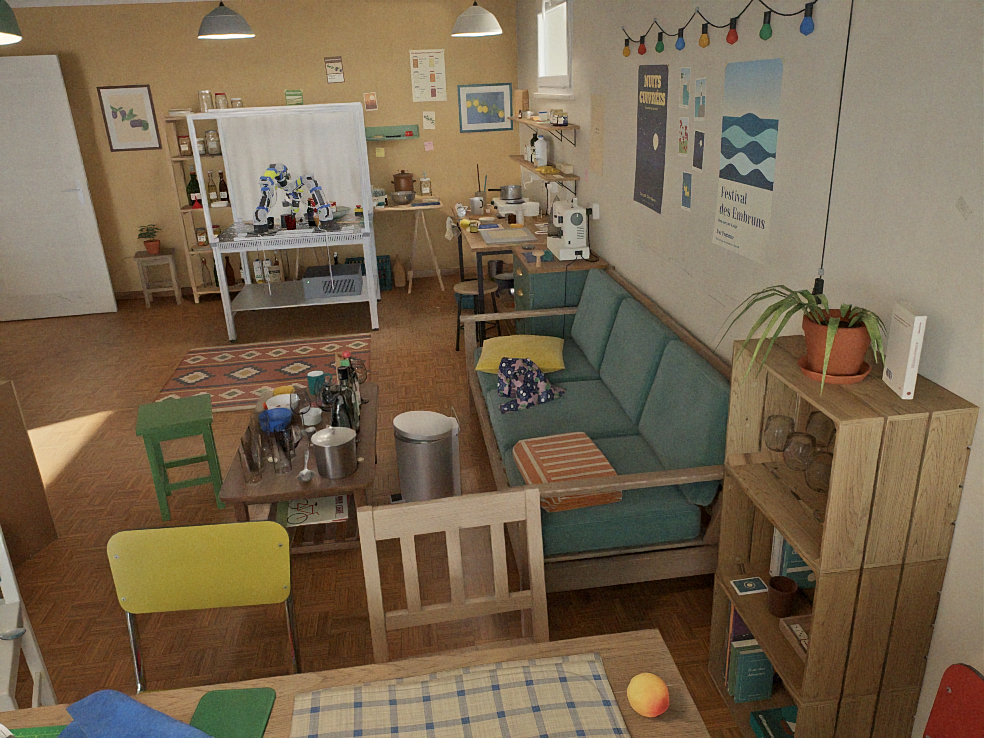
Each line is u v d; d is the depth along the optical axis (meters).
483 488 3.404
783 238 2.215
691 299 2.985
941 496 1.559
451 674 1.320
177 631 2.588
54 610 2.724
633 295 3.518
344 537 3.083
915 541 1.593
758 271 2.392
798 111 2.071
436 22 6.400
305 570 2.883
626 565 2.413
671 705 1.241
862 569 1.606
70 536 3.181
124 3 6.051
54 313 6.375
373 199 6.560
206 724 1.241
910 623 1.675
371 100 6.552
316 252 6.957
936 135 1.550
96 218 6.604
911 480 1.534
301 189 5.504
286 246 5.352
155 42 6.180
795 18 2.045
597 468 2.528
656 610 2.581
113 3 6.041
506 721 1.214
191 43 6.217
